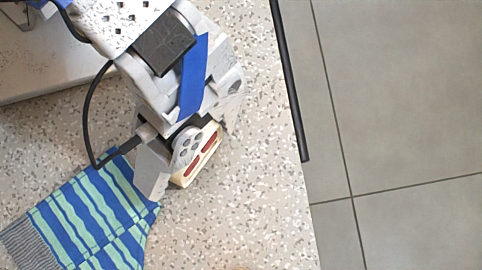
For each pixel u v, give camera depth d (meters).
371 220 1.474
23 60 0.583
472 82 1.536
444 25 1.565
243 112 0.584
